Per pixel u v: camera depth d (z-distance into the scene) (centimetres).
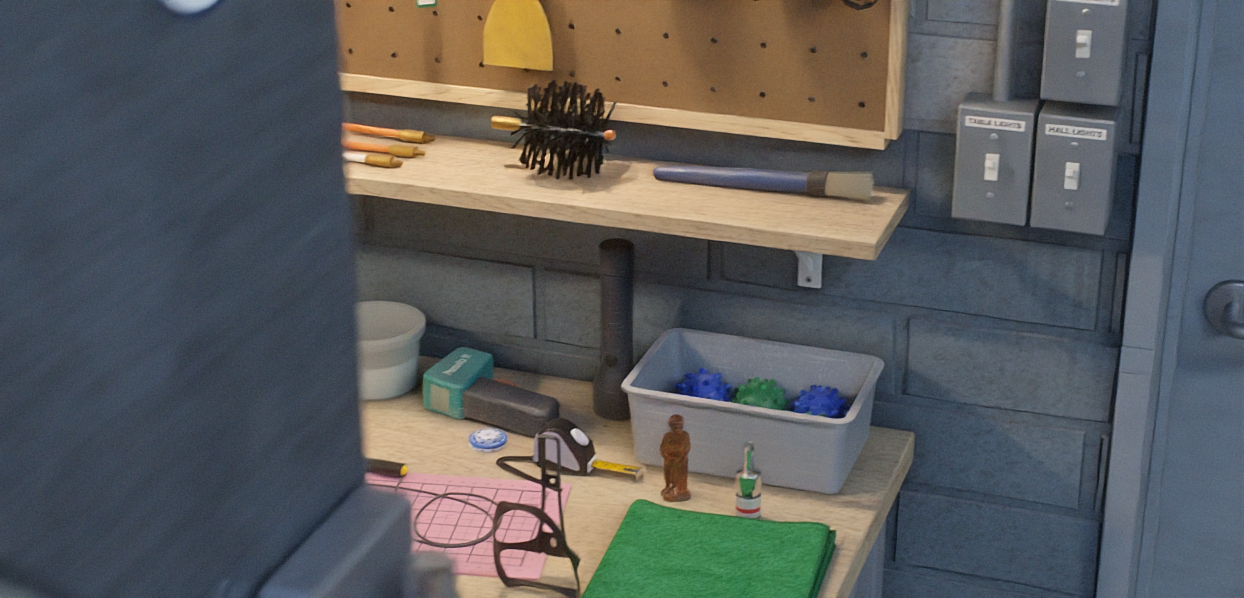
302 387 47.4
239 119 43.0
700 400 200.7
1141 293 198.5
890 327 210.5
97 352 39.1
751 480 194.2
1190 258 212.9
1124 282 200.1
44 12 36.0
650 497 201.2
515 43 207.3
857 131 200.2
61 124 36.9
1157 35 188.4
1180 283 209.1
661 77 205.7
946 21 196.3
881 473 205.4
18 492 37.2
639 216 198.3
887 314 210.4
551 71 209.7
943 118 200.0
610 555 186.6
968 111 193.7
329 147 47.1
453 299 227.8
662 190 203.7
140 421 40.9
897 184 204.5
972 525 216.2
